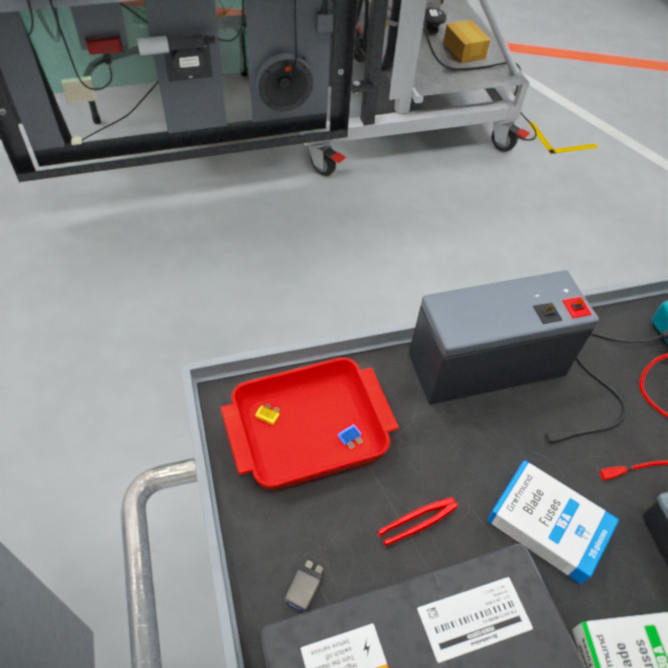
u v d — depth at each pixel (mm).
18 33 1632
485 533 566
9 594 827
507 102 2282
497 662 461
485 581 494
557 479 600
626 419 642
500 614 480
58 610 1021
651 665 488
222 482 584
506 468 605
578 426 635
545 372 651
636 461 615
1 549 828
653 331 712
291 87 1947
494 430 628
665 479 605
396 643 465
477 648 466
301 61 1875
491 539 563
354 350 679
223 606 502
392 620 474
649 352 694
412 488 589
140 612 570
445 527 568
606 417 643
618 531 573
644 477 605
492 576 497
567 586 542
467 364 597
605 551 561
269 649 459
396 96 2148
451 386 623
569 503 563
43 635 928
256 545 551
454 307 596
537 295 609
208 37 1744
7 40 1638
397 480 593
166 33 1734
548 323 590
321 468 592
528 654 465
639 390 664
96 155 1963
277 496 578
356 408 631
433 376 614
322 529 562
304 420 621
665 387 667
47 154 1915
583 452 618
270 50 1853
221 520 563
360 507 576
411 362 672
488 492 589
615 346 697
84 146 1928
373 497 582
